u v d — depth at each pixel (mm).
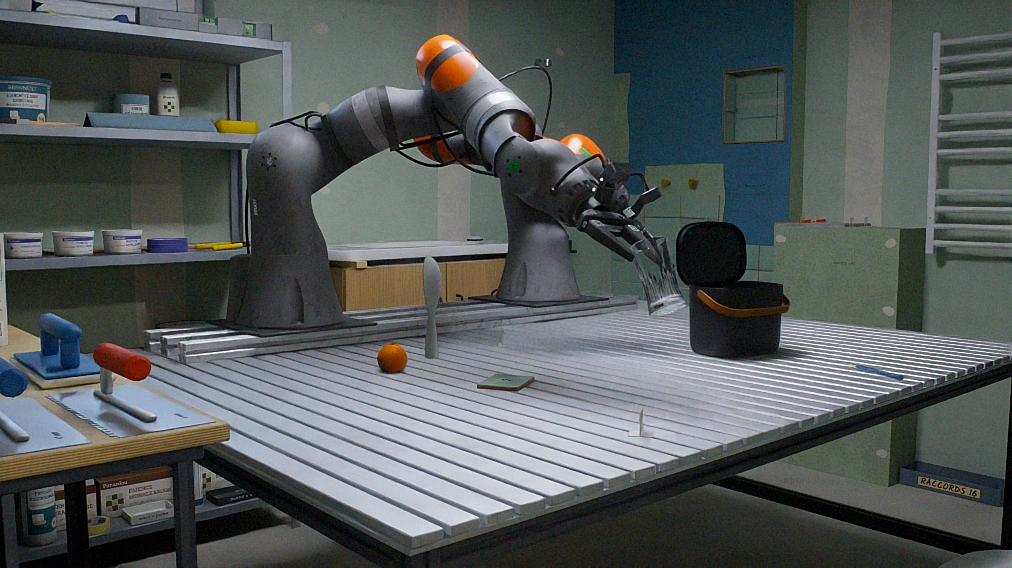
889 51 3340
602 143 4209
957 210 3096
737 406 1440
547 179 1645
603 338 2132
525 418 1362
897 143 3340
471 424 1339
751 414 1387
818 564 2545
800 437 1369
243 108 3027
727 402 1468
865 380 1643
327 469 1103
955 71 3165
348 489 1028
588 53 4107
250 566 2527
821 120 3565
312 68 3188
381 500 991
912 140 3297
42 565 2508
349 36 3278
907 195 3324
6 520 2264
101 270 2755
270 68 3081
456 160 1849
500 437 1254
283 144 1935
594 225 1544
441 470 1102
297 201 1952
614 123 4246
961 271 3193
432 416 1373
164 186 2867
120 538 2467
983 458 3169
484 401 1474
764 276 3677
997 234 3093
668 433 1276
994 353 1924
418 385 1602
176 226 2902
